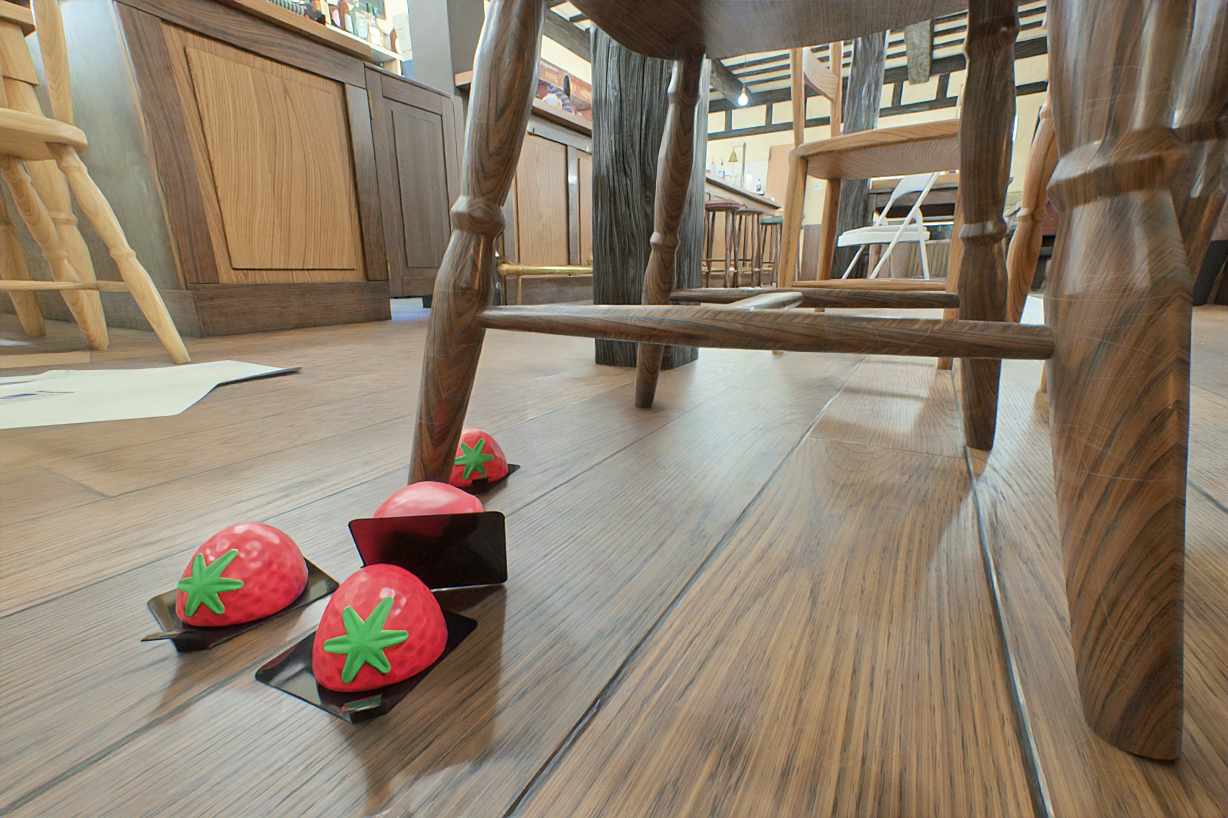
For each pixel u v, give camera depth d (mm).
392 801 200
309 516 433
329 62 1880
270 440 630
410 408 776
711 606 315
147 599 326
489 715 238
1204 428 664
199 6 1561
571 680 258
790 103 8359
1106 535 216
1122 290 206
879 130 1013
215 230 1665
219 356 1268
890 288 1087
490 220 355
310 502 460
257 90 1706
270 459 566
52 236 1241
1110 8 205
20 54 1237
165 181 1535
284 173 1802
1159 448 206
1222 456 567
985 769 214
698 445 606
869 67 3227
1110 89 207
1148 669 215
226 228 1678
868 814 195
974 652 277
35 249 2131
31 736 235
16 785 214
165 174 1533
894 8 492
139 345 1459
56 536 406
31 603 326
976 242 513
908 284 1068
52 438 644
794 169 1143
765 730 230
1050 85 227
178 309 1650
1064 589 332
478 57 337
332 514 437
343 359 1217
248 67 1680
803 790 204
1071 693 252
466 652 278
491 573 328
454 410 384
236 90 1659
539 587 335
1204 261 2580
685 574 349
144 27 1469
